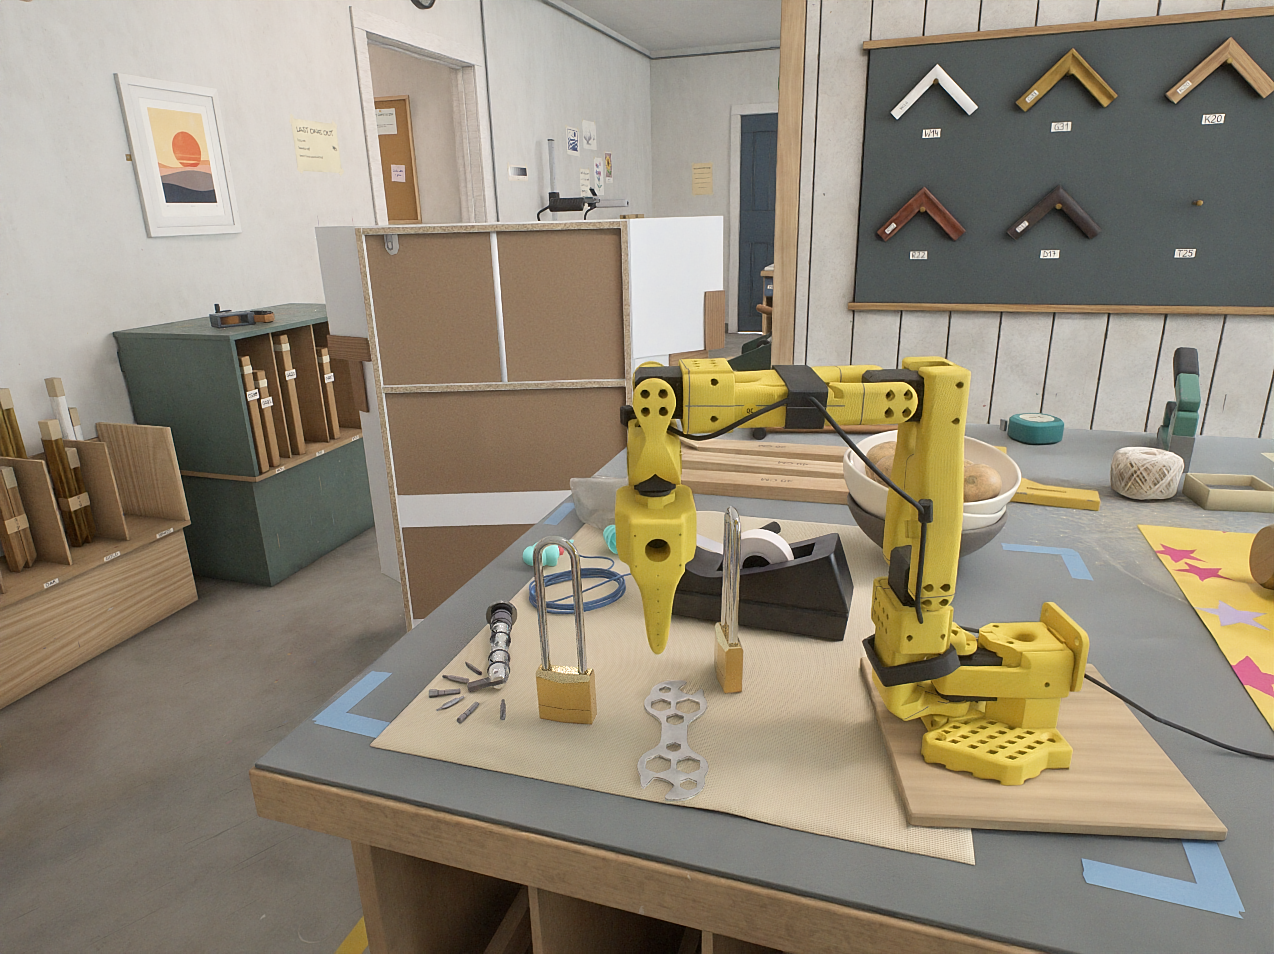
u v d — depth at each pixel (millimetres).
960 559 820
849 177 2041
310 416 3094
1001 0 1828
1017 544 851
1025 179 1907
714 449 1162
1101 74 1799
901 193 2000
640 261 2108
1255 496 915
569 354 1867
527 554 808
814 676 620
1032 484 988
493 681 607
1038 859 445
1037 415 1223
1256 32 1693
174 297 2938
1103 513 929
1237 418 1937
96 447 2431
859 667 631
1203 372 1930
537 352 1864
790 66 2000
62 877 1614
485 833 486
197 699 2202
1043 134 1868
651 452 446
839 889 429
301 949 1441
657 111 7911
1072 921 406
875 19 1917
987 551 837
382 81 5033
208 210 3034
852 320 2150
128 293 2763
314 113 3543
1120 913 410
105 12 2610
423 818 500
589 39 6360
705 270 2221
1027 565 802
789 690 603
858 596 744
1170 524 893
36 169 2443
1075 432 1253
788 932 436
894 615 486
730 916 446
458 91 4818
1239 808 478
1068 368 2019
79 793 1851
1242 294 1843
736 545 566
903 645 488
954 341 2084
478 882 777
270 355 2801
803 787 502
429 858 509
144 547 2565
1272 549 708
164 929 1489
